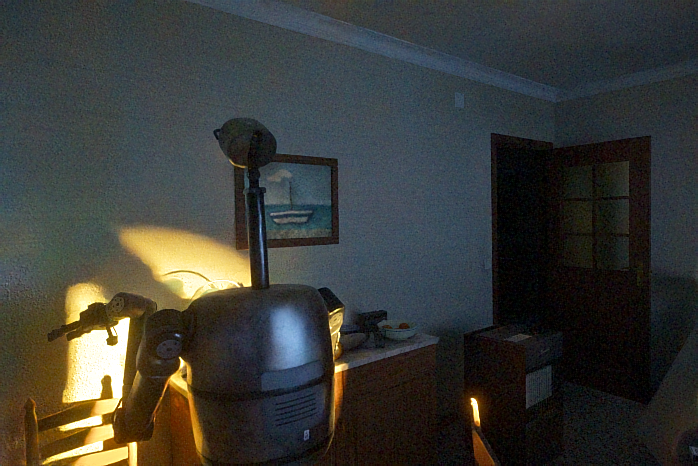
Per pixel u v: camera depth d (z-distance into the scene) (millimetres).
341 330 2463
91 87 1829
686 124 3422
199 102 2105
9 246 1671
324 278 2568
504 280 6794
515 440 2542
